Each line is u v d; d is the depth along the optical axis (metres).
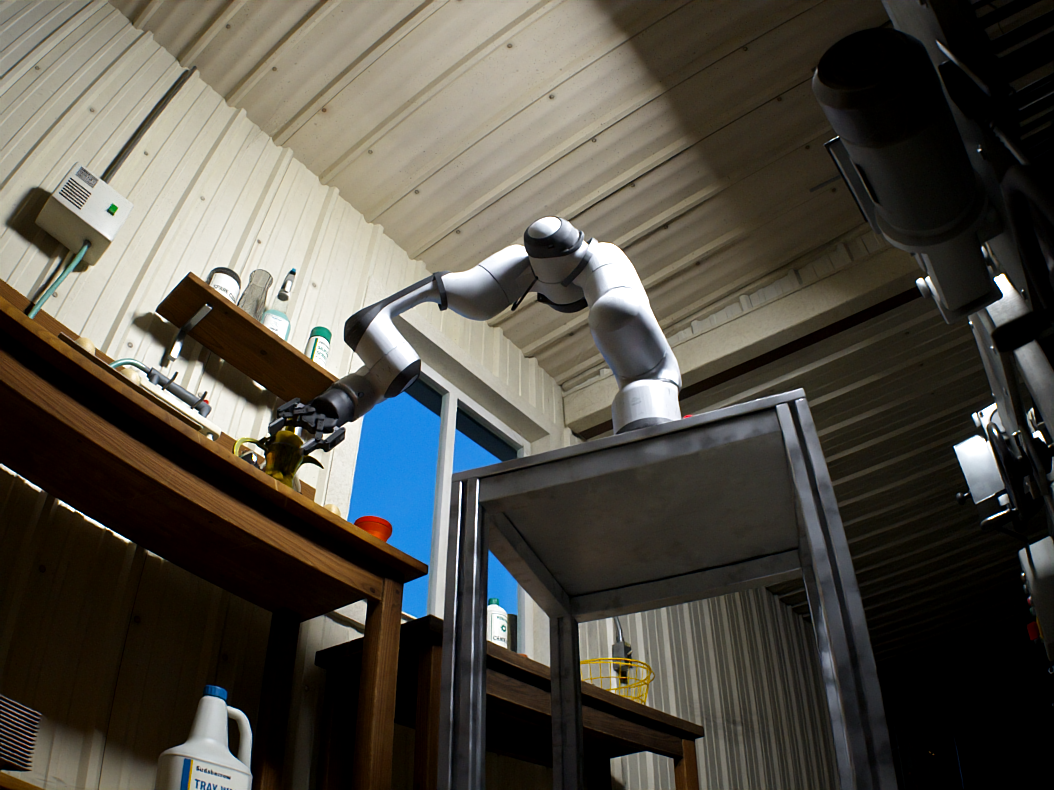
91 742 1.097
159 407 1.089
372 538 1.367
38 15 1.632
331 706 1.558
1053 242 0.401
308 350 1.962
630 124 2.403
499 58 2.213
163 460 1.099
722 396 3.051
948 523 3.847
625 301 1.218
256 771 1.329
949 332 2.669
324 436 2.042
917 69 0.569
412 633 1.476
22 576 1.134
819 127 2.372
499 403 2.900
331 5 2.021
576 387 3.313
